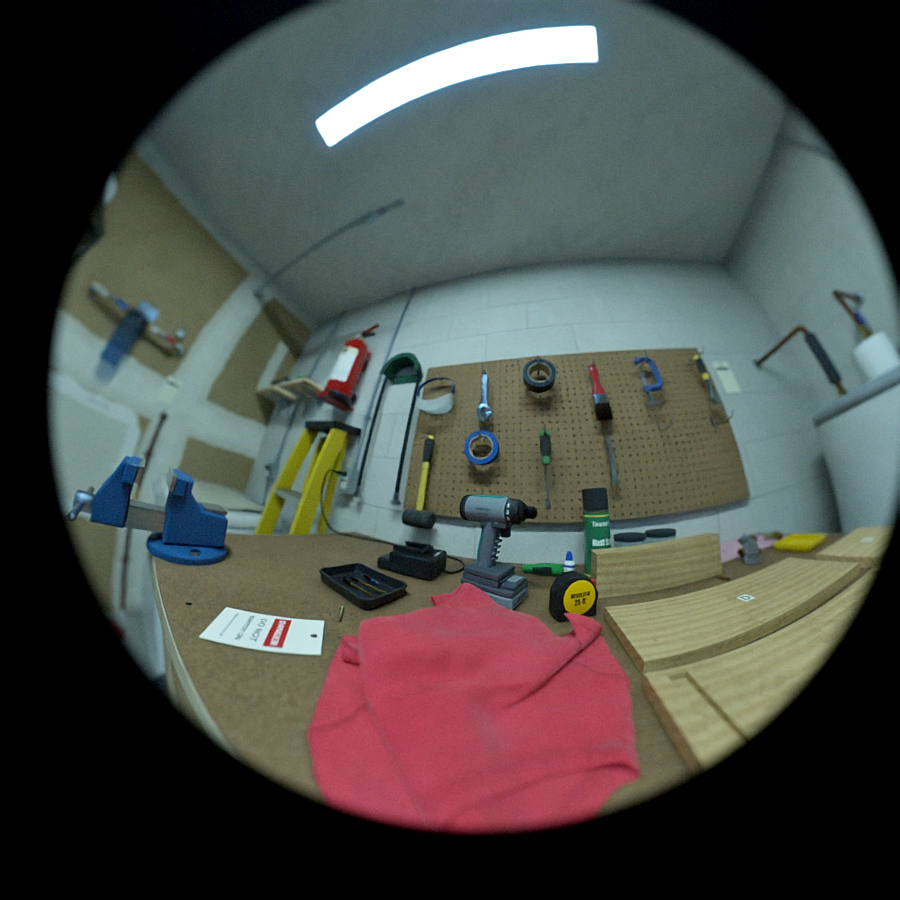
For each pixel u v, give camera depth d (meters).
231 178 0.461
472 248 1.102
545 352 0.835
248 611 0.116
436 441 0.747
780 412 0.423
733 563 0.232
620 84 0.273
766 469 0.382
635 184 0.640
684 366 0.618
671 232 0.793
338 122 0.416
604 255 1.038
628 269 0.960
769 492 0.348
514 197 0.822
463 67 0.291
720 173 0.412
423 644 0.127
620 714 0.054
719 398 0.478
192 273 0.582
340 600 0.222
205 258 0.635
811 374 0.380
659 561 0.276
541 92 0.378
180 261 0.490
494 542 0.357
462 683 0.096
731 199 0.486
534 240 1.027
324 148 0.525
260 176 0.530
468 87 0.380
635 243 0.921
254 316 1.057
